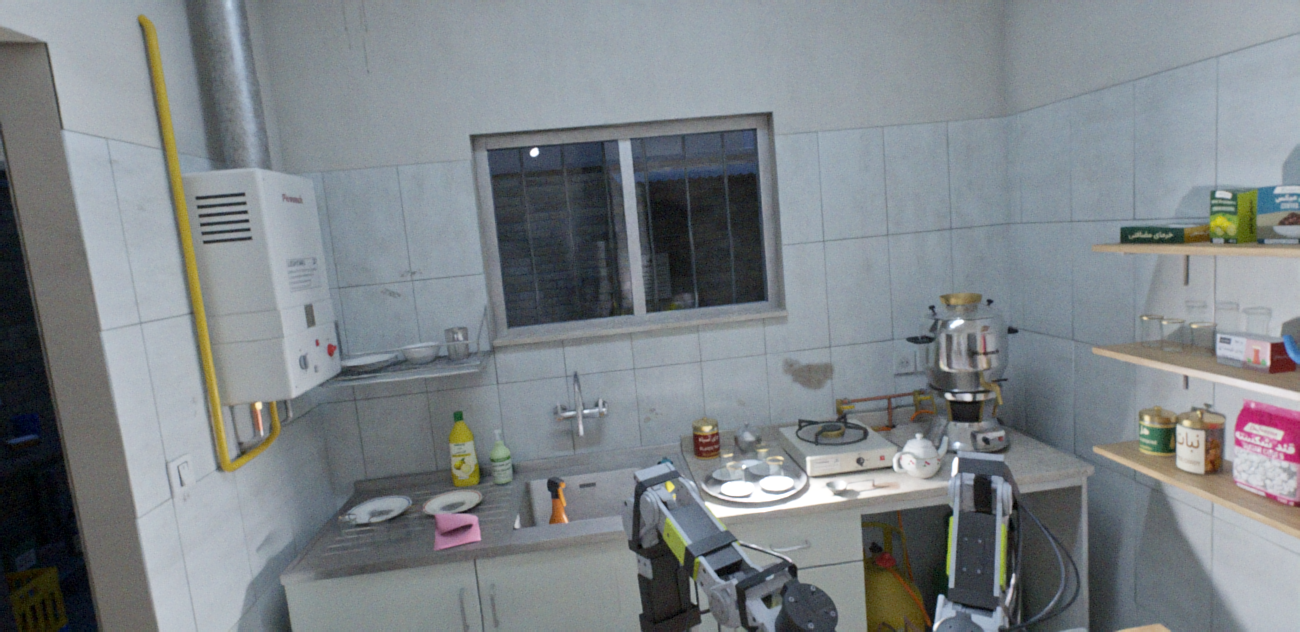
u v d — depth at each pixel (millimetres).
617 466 2366
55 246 1305
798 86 2368
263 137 1776
